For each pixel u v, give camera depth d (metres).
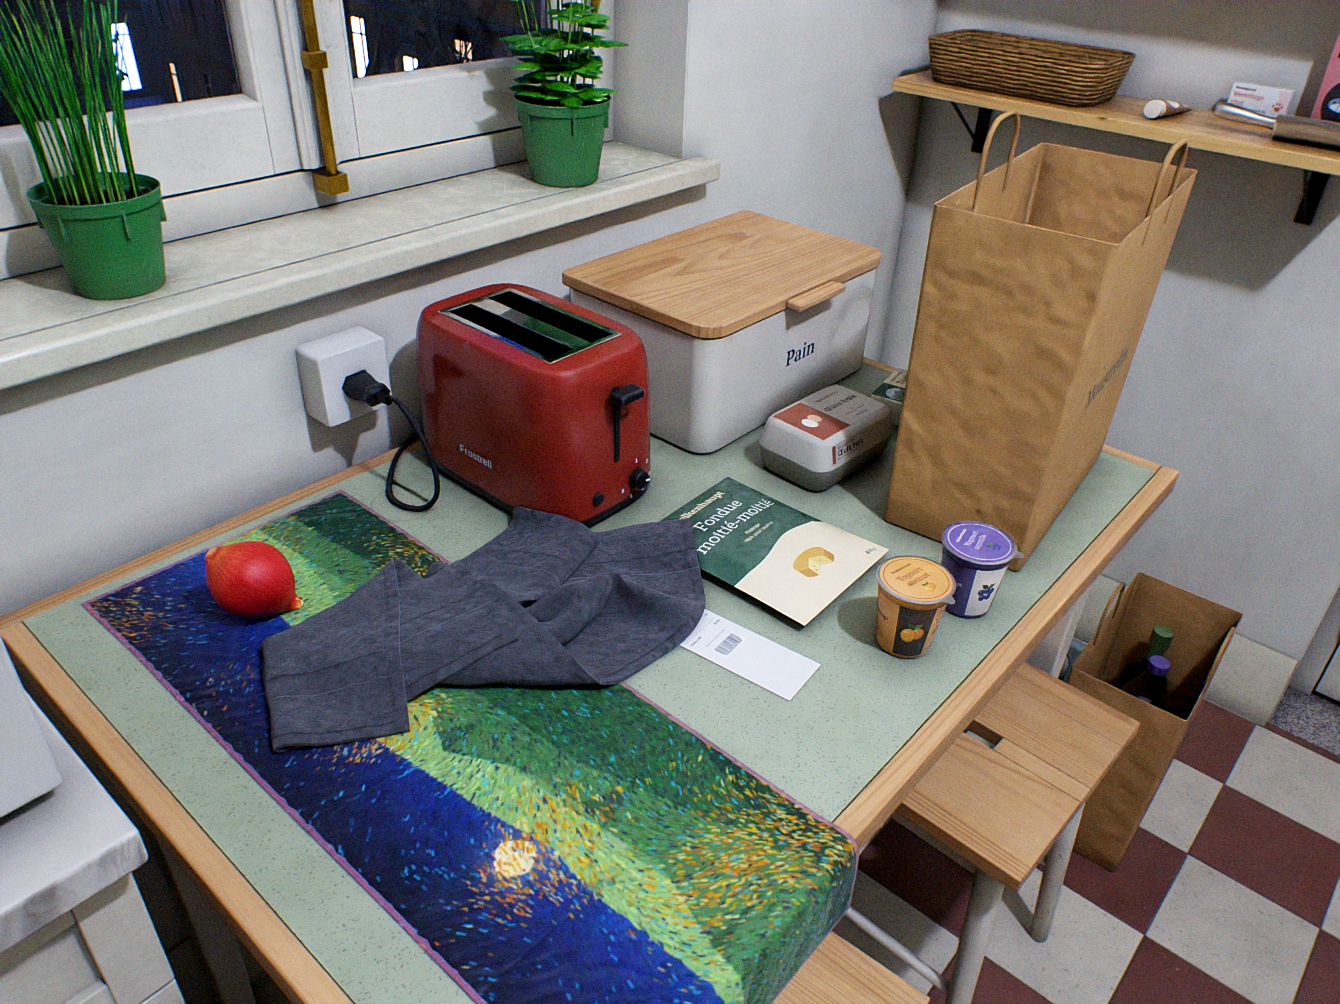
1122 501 1.176
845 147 1.756
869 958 0.986
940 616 0.906
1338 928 1.554
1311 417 1.665
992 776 1.188
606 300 1.214
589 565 1.026
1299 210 1.556
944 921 1.538
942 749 0.860
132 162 0.931
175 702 0.849
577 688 0.880
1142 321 1.134
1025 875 1.075
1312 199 1.539
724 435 1.230
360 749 0.812
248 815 0.755
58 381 0.910
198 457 1.045
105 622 0.929
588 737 0.832
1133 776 1.516
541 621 0.929
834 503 1.149
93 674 0.873
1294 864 1.651
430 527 1.078
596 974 0.658
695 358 1.157
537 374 0.985
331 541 1.049
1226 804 1.752
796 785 0.799
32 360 0.849
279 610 0.931
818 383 1.363
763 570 1.000
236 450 1.075
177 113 1.032
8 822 0.588
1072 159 1.134
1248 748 1.866
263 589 0.904
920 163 1.951
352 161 1.203
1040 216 1.181
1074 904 1.571
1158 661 1.607
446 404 1.097
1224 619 1.653
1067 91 1.552
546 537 1.040
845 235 1.874
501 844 0.740
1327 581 1.750
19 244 0.967
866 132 1.789
